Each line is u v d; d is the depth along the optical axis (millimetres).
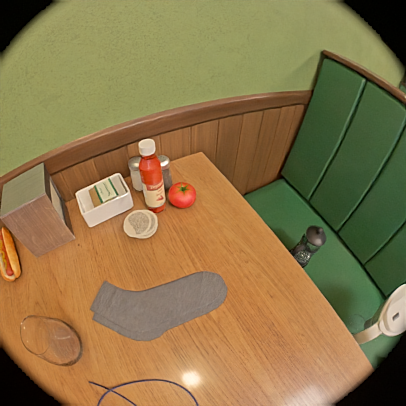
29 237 346
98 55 330
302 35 499
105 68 359
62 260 394
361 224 655
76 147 429
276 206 870
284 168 949
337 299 601
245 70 528
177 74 453
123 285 374
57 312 319
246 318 340
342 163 679
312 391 228
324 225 815
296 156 868
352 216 690
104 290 360
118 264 401
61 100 353
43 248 387
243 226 468
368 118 526
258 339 313
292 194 919
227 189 536
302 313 339
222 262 413
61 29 244
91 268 390
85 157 466
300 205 879
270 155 869
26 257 385
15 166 374
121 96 425
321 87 647
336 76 571
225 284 382
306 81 665
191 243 439
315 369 260
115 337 307
